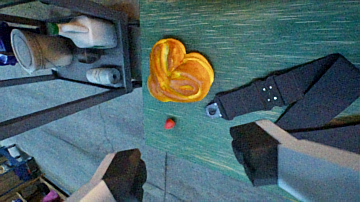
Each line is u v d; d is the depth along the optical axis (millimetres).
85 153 1835
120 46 788
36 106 2057
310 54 201
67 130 1854
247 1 213
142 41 316
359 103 195
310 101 209
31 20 949
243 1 215
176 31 275
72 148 1968
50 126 2064
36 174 3389
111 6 944
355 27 175
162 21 281
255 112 258
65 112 536
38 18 1349
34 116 452
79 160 1993
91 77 840
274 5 201
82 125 1635
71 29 565
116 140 1424
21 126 425
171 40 257
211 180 1042
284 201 844
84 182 2176
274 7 202
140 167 62
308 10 188
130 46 980
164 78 274
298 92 212
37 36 834
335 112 199
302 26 195
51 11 1230
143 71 341
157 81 276
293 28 200
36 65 827
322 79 194
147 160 1305
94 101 647
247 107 252
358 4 168
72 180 2390
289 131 239
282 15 201
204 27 251
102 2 966
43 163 2831
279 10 201
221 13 233
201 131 323
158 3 273
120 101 1209
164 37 290
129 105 1175
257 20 215
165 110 349
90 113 1478
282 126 242
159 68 272
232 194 998
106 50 844
